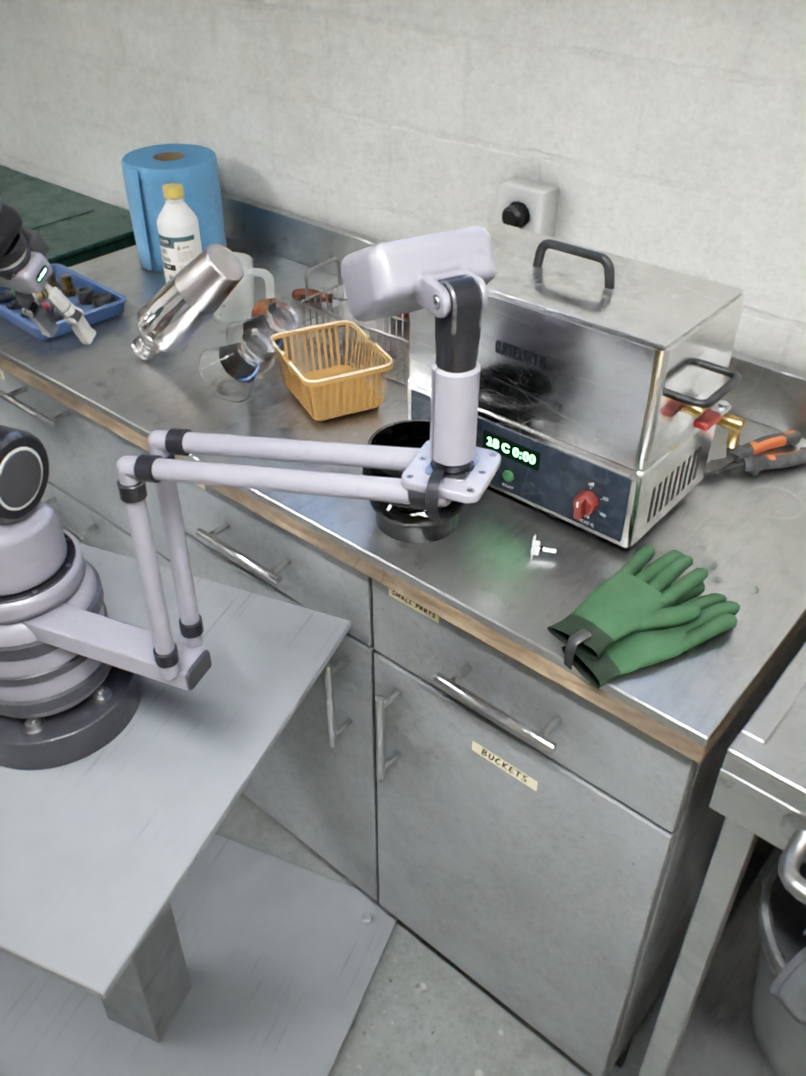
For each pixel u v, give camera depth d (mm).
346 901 1726
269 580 1369
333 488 696
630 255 1419
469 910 1428
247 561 1300
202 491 1380
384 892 1599
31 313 984
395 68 1544
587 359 1030
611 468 1077
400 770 1371
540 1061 1516
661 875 1091
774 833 906
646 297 1062
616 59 1296
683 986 1152
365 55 1572
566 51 1338
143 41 1921
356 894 1738
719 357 1095
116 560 1360
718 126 1247
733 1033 1335
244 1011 1567
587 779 1092
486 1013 1577
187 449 788
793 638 1141
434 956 1657
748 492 1240
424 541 1150
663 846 1056
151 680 1170
